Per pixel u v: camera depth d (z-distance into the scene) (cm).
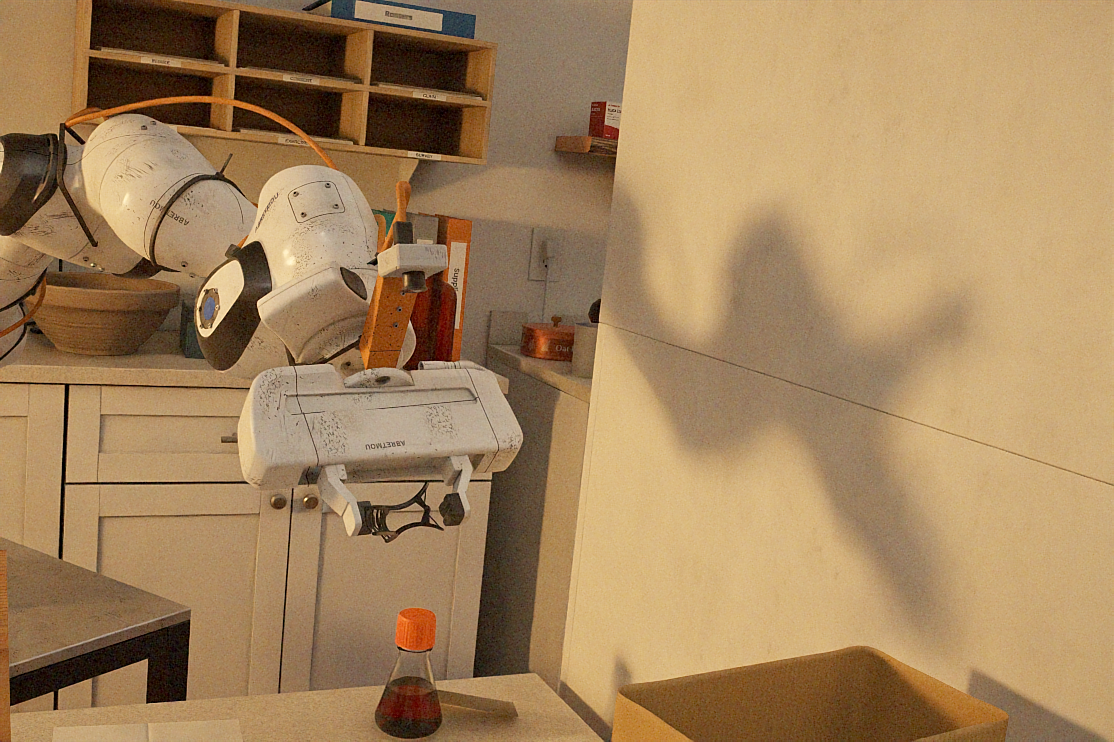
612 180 293.6
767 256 103.4
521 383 268.1
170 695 154.4
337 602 233.8
